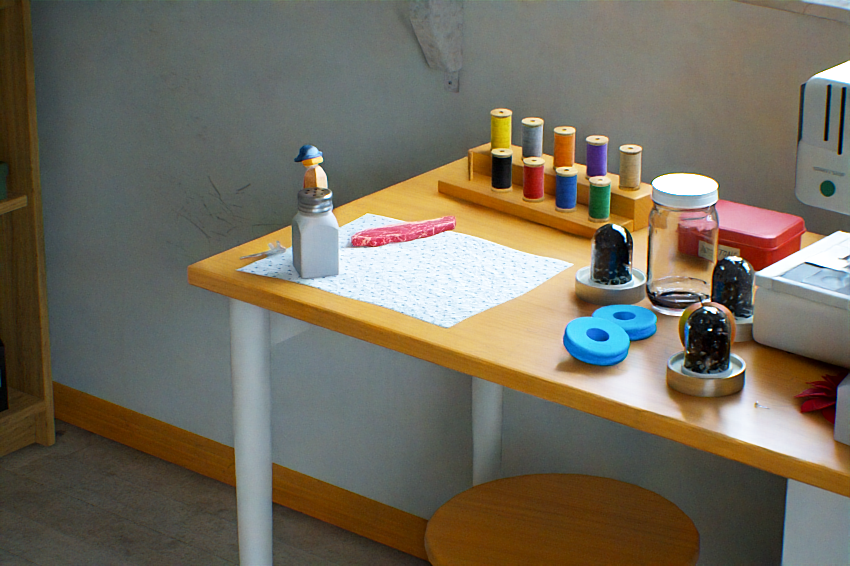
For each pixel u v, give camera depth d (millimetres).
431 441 3765
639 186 3039
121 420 4208
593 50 3362
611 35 3335
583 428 3564
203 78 3856
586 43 3366
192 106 3890
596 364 2639
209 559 3832
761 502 3398
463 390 3693
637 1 3292
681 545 2897
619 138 3376
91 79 4022
